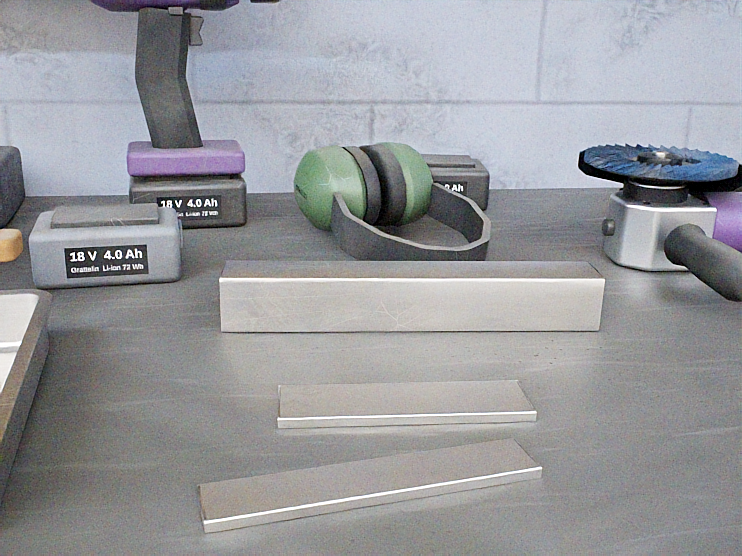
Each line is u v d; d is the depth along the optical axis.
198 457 0.409
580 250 0.761
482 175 0.872
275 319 0.556
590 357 0.534
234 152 0.785
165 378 0.491
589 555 0.344
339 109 0.947
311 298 0.553
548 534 0.356
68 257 0.620
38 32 0.869
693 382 0.502
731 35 0.997
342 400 0.457
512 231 0.818
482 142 0.988
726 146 1.043
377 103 0.952
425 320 0.563
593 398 0.479
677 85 1.006
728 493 0.389
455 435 0.435
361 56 0.932
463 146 0.986
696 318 0.604
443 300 0.559
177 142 0.784
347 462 0.396
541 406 0.468
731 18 0.990
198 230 0.794
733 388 0.496
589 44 0.972
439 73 0.953
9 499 0.371
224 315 0.553
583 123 1.002
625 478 0.400
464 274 0.562
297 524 0.359
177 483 0.387
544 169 1.012
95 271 0.628
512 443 0.417
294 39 0.914
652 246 0.694
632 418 0.457
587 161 0.704
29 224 0.801
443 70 0.953
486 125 0.982
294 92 0.932
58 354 0.519
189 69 0.906
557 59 0.971
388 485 0.378
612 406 0.470
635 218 0.695
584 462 0.413
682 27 0.984
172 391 0.475
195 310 0.596
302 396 0.460
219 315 0.588
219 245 0.749
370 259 0.668
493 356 0.532
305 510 0.362
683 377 0.509
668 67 0.997
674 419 0.457
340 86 0.939
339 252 0.738
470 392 0.469
